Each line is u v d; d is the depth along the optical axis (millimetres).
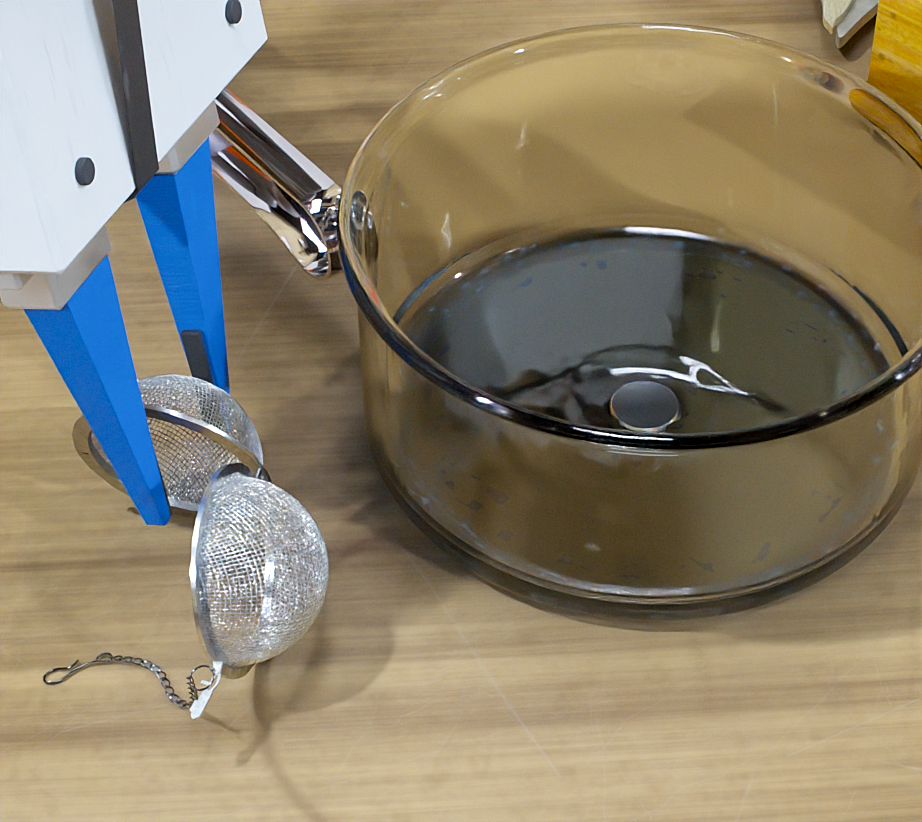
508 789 515
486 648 543
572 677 537
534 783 516
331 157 673
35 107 445
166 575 560
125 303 630
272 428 595
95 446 591
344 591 556
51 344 499
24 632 548
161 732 527
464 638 546
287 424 596
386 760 521
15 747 524
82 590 557
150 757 522
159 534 570
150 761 521
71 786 516
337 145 677
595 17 722
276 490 523
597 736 525
